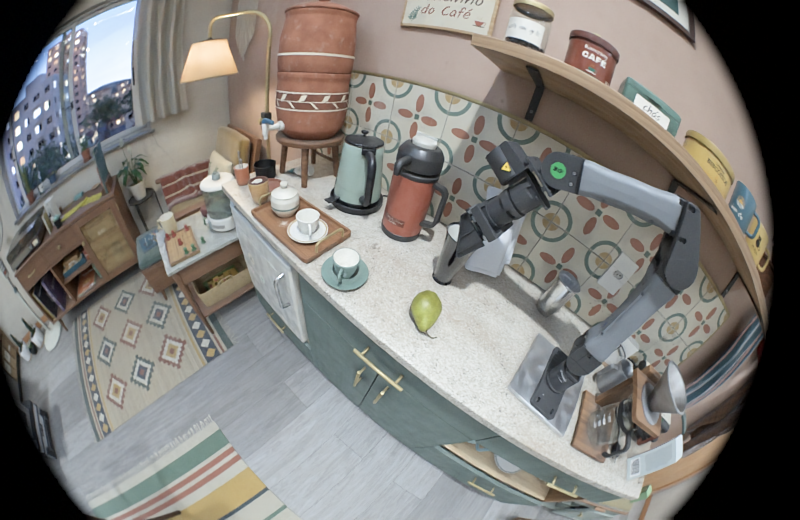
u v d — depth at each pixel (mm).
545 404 354
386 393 637
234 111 1455
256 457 758
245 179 750
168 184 1282
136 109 814
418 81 599
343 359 726
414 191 565
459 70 509
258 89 1125
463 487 777
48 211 425
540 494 463
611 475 201
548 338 506
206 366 1012
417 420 604
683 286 137
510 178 354
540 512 581
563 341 503
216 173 856
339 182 701
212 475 605
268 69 747
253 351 1159
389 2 482
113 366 735
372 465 849
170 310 1163
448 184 705
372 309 500
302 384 1095
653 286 190
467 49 460
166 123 1140
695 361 230
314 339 837
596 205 434
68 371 467
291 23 432
